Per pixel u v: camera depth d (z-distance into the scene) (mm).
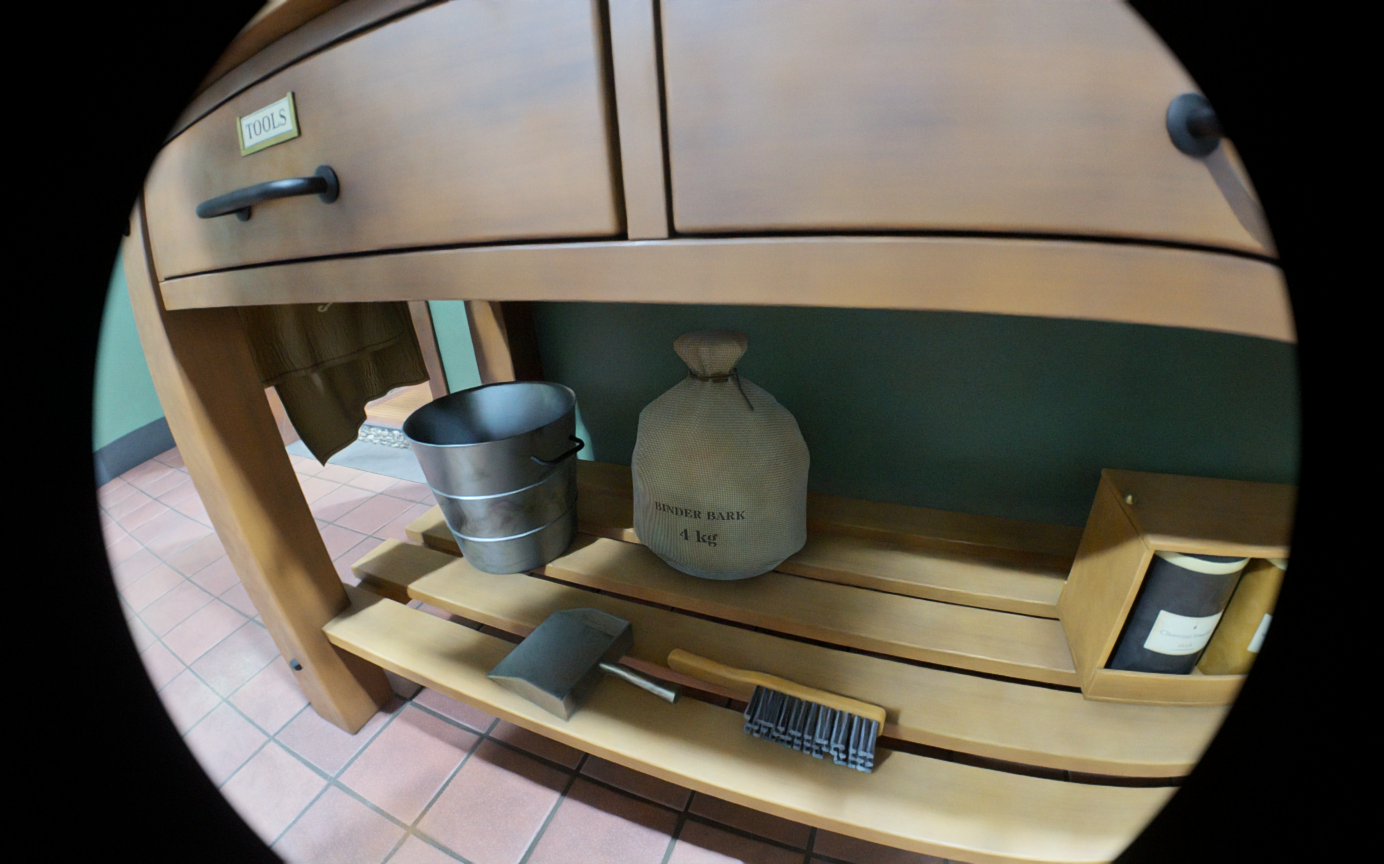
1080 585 557
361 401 881
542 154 242
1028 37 160
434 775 653
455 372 1195
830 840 563
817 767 467
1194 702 455
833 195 206
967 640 592
